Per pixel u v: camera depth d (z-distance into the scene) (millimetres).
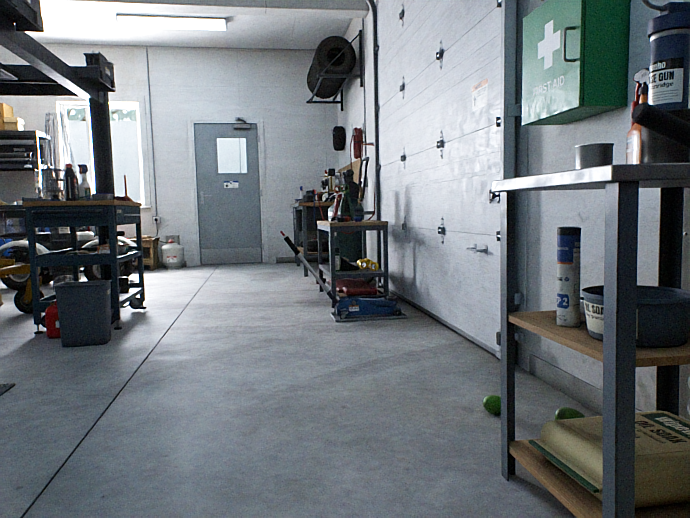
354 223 4376
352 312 3924
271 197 8285
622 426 1082
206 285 5986
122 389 2506
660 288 1298
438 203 3637
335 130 7634
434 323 3726
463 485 1555
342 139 7613
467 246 3158
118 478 1651
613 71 1837
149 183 8008
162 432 1984
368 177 6183
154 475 1662
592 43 1820
